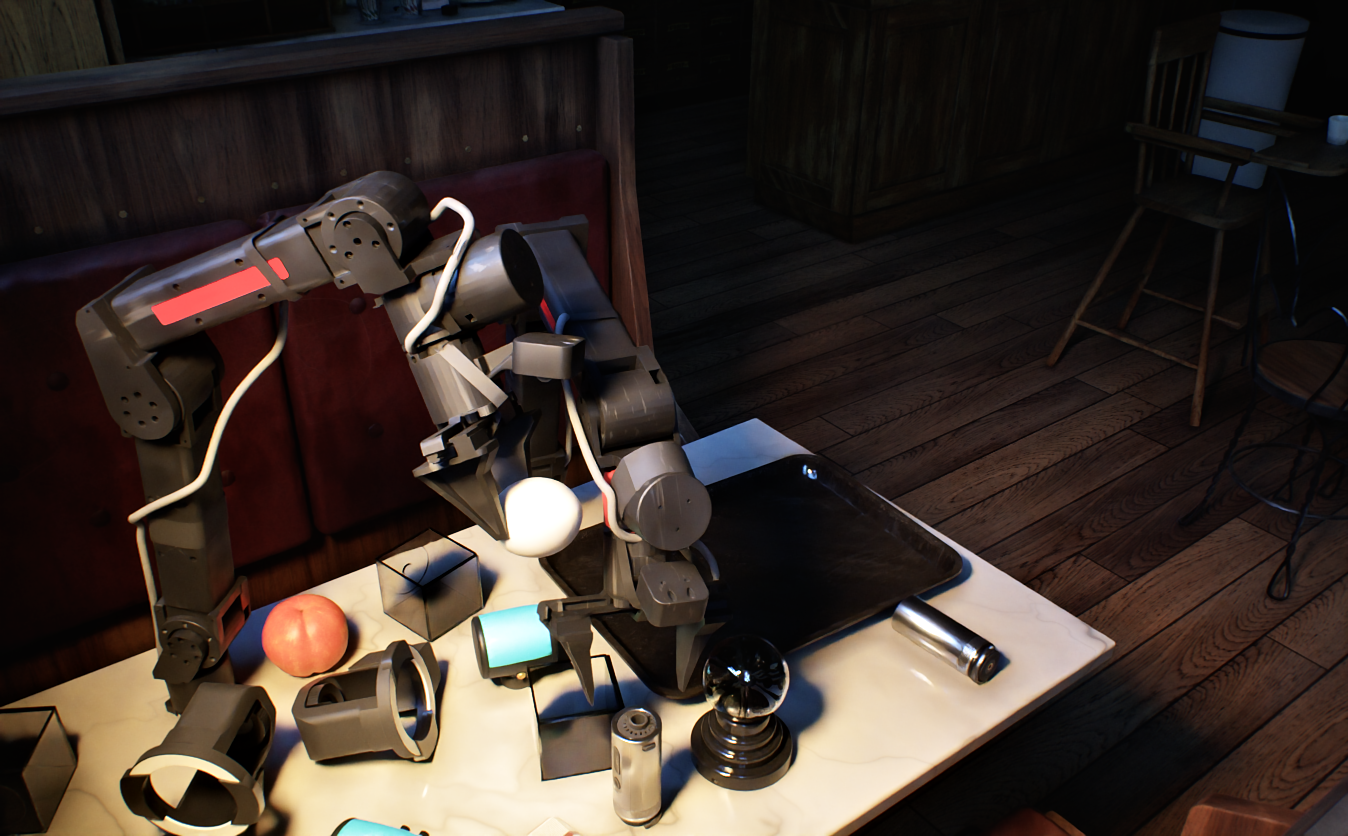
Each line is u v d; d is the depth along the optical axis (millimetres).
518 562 1324
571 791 1032
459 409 842
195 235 1374
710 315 3669
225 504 1013
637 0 5390
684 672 982
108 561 1470
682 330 3571
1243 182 4723
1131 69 4862
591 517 1404
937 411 3148
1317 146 2800
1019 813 1359
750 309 3713
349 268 807
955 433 3046
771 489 1455
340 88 1452
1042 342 3531
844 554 1341
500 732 1093
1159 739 2099
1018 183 4701
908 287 3886
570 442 1287
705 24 5689
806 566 1320
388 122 1511
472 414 855
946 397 3218
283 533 1613
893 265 4053
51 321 1302
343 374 1563
